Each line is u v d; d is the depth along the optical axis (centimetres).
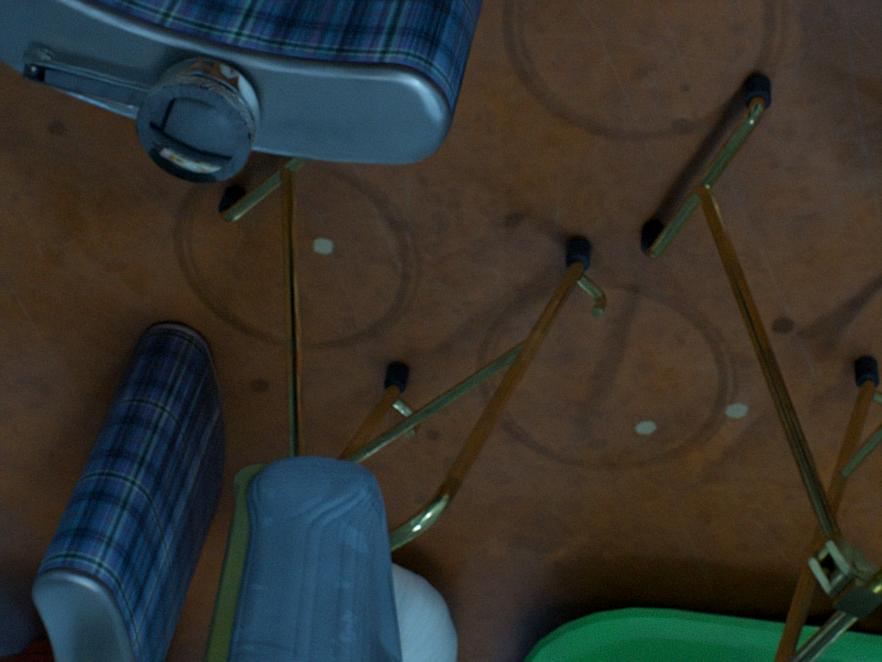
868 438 41.0
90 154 45.5
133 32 30.9
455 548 53.2
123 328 49.3
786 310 45.3
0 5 30.9
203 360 48.6
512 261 45.6
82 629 42.3
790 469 48.9
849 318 45.1
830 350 45.9
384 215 45.3
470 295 46.6
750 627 50.0
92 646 42.7
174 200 46.0
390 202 45.0
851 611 33.4
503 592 54.1
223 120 30.2
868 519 49.7
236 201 44.8
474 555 53.2
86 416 51.9
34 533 55.8
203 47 30.9
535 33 41.1
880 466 48.3
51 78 31.1
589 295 45.9
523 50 41.4
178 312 48.6
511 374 38.8
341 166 44.5
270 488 14.1
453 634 53.1
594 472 50.1
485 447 50.2
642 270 45.1
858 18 39.5
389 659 12.8
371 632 12.8
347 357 48.7
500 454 50.3
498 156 43.5
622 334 46.6
